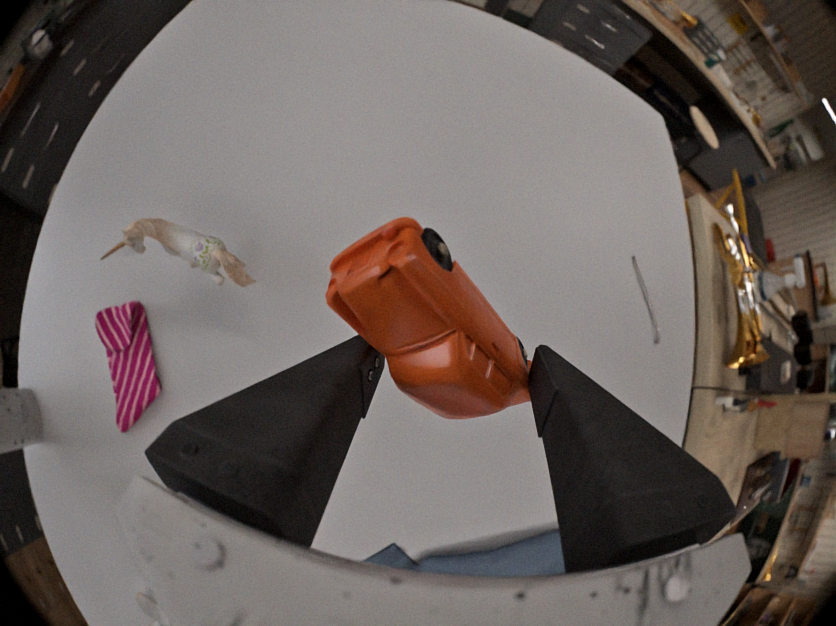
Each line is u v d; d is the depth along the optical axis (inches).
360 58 14.49
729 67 43.55
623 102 20.60
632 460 2.23
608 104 19.72
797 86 24.83
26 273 22.92
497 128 15.87
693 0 31.01
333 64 14.01
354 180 13.34
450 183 14.51
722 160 62.73
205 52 12.05
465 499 12.47
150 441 9.20
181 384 10.16
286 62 13.33
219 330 10.99
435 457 12.47
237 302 11.35
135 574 6.69
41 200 15.15
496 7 61.18
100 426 8.30
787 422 15.95
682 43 35.85
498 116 16.07
